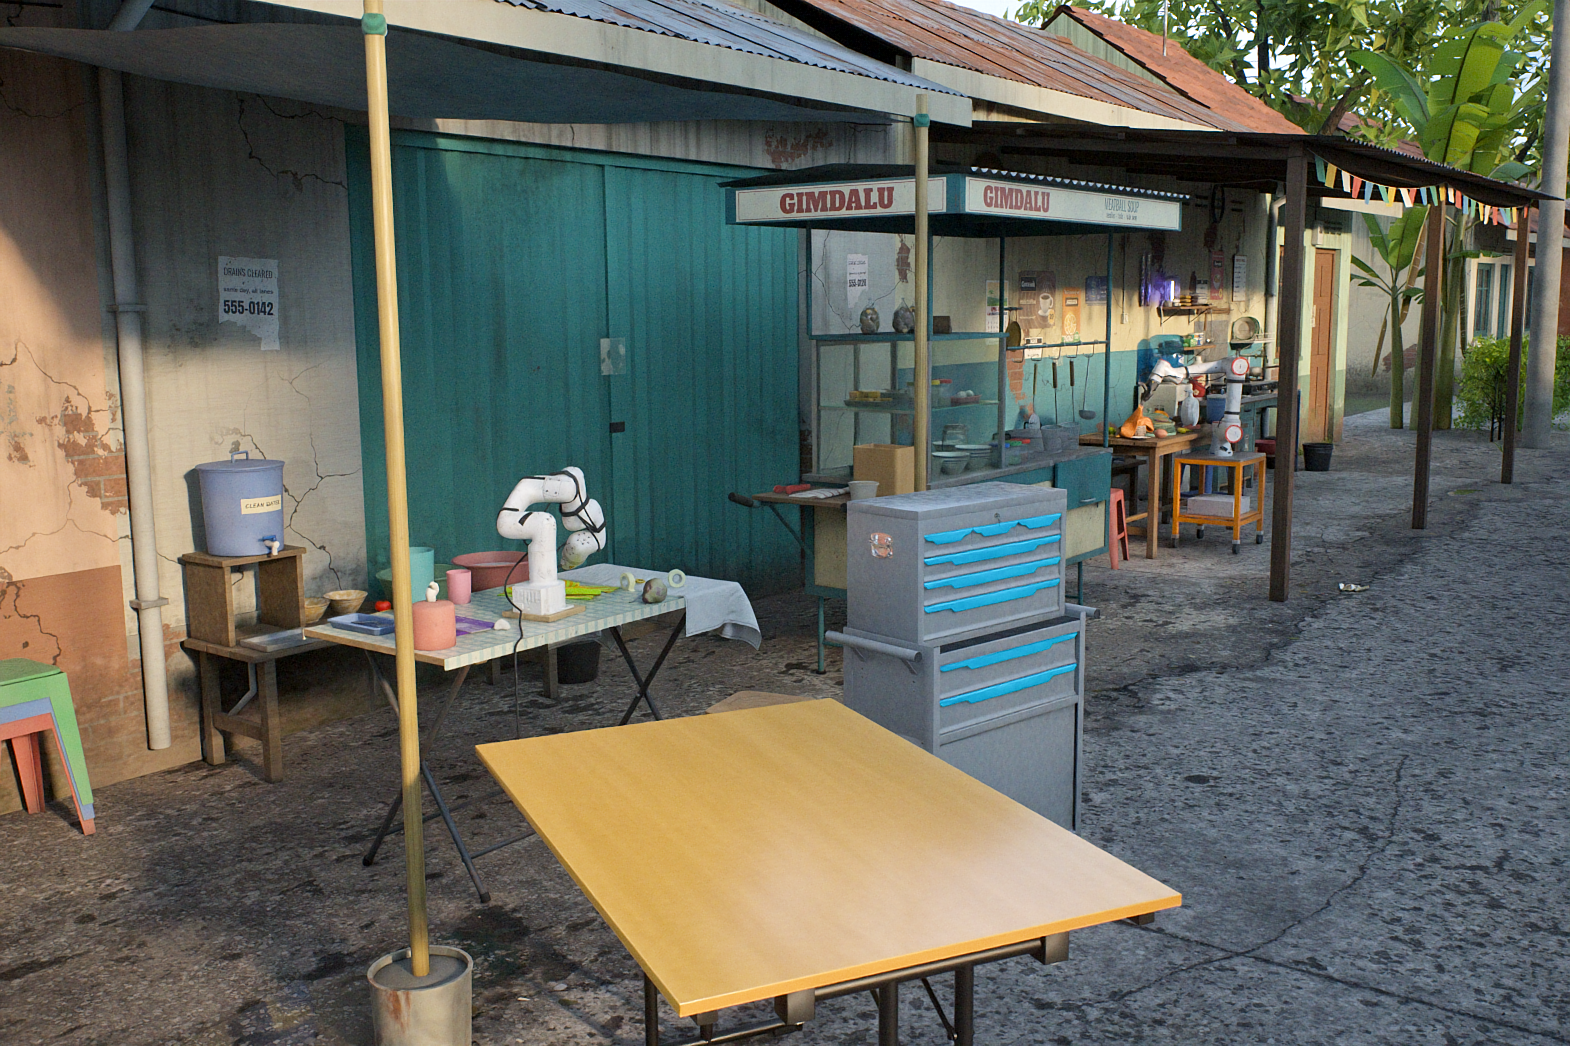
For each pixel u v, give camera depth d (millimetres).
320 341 5463
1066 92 9889
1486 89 15672
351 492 5631
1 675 4325
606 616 4172
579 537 4469
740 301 7564
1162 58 15012
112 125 4690
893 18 9922
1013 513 3884
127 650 4947
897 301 8633
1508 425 12312
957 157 9046
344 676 5671
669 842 2390
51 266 4640
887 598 3751
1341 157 7876
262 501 4962
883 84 7423
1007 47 11271
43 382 4650
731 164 7352
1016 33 13036
